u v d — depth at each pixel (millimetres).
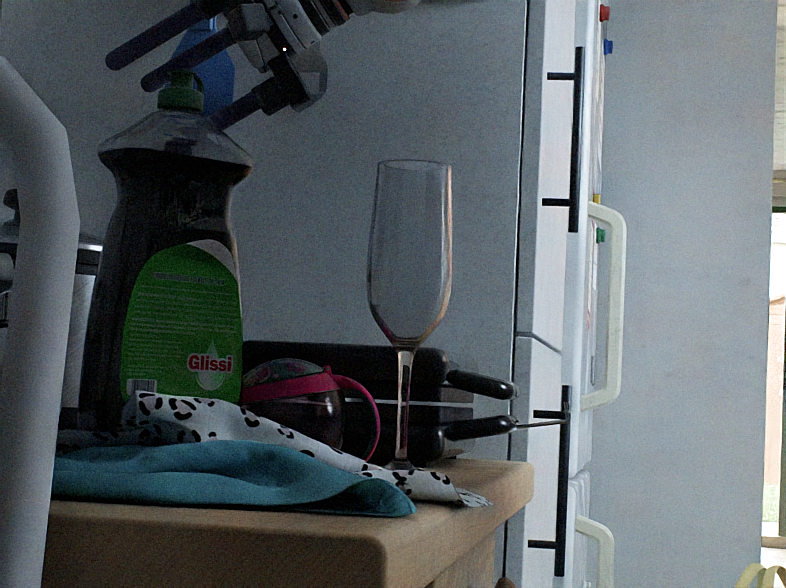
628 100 2626
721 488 2549
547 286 1600
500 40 1451
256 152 1484
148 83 1325
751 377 2554
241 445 731
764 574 2264
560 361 1892
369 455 1067
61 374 598
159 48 1509
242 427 763
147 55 1511
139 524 606
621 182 2617
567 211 2001
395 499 679
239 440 734
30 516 580
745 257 2571
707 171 2593
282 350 1172
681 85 2612
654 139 2613
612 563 1988
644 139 2616
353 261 1459
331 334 1457
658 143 2611
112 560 606
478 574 1036
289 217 1473
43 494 586
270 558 595
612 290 2013
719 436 2556
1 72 620
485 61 1452
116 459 746
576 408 1982
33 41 1533
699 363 2571
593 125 2111
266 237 1475
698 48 2612
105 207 1506
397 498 679
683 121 2607
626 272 2604
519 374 1425
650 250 2599
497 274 1434
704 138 2598
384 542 593
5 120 612
